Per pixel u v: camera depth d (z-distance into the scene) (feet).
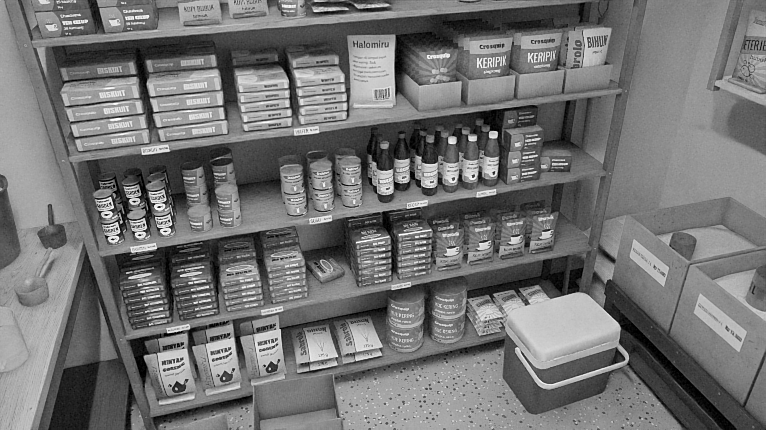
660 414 7.459
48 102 5.114
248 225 6.314
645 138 8.592
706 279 6.343
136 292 6.329
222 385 7.445
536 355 6.997
